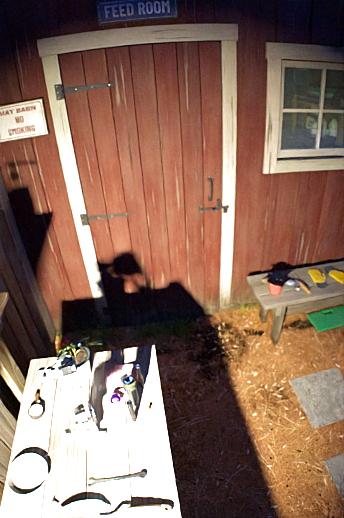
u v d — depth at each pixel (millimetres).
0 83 1506
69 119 1666
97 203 1971
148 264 2278
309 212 2247
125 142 1788
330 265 2360
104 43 1469
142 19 1419
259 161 1981
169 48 1530
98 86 1590
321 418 1735
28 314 1959
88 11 1370
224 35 1517
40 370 874
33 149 1731
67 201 1952
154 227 2122
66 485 815
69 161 1798
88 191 1919
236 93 1708
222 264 2370
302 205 2186
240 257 2382
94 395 1100
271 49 1580
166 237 2177
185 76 1625
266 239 2304
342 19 1523
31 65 1486
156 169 1905
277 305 2055
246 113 1798
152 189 1973
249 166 1992
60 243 2106
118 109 1678
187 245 2236
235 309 2679
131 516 737
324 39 1583
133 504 766
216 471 1548
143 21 1435
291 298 2076
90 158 1809
